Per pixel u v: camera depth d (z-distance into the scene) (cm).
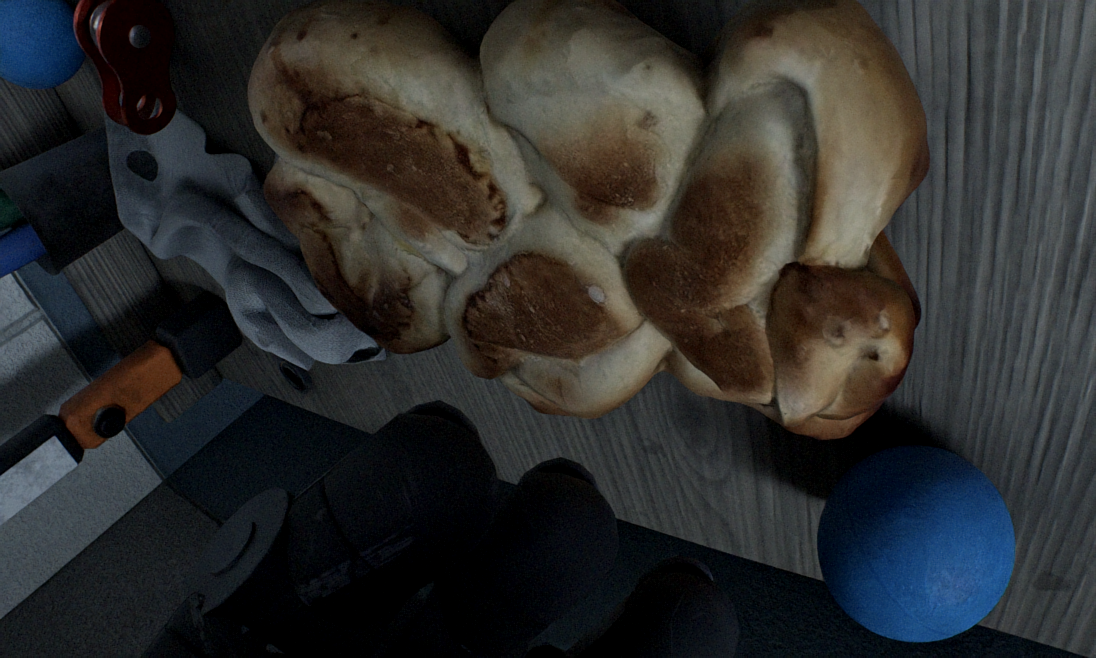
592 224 15.1
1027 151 14.4
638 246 14.8
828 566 19.6
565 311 17.2
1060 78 13.1
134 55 31.0
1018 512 20.4
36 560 51.6
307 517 9.4
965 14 13.5
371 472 9.3
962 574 16.7
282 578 9.1
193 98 35.3
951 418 20.0
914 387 20.2
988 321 17.5
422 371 38.1
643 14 18.2
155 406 57.9
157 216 41.7
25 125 45.9
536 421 34.3
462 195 17.3
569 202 15.1
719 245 13.1
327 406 50.2
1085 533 19.2
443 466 9.4
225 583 9.1
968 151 15.3
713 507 30.0
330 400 49.1
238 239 34.4
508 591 11.1
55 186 36.5
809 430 17.4
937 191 16.3
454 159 16.5
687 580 12.1
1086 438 17.5
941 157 15.8
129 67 31.0
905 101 10.8
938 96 14.9
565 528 11.1
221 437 64.2
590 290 16.0
